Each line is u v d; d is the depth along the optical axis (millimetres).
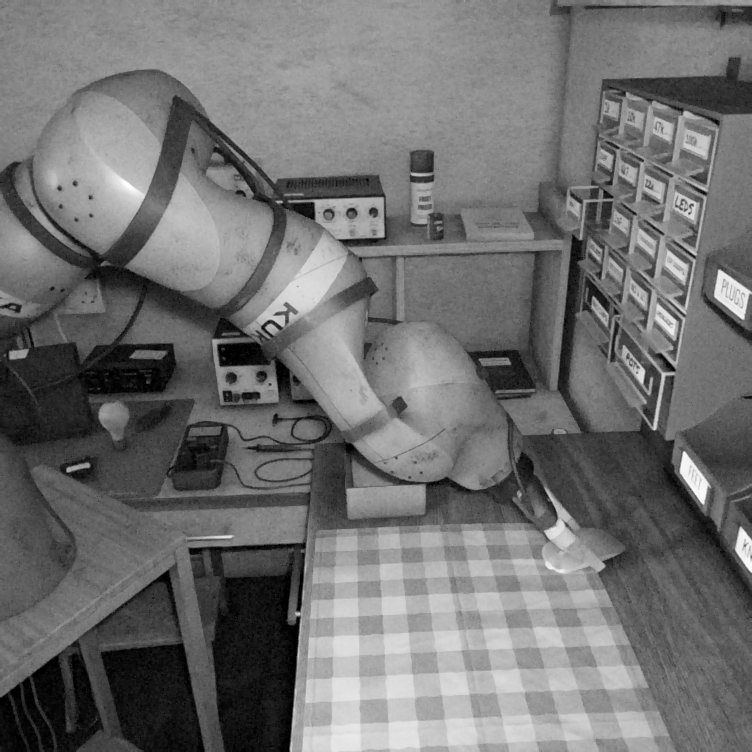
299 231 699
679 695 754
